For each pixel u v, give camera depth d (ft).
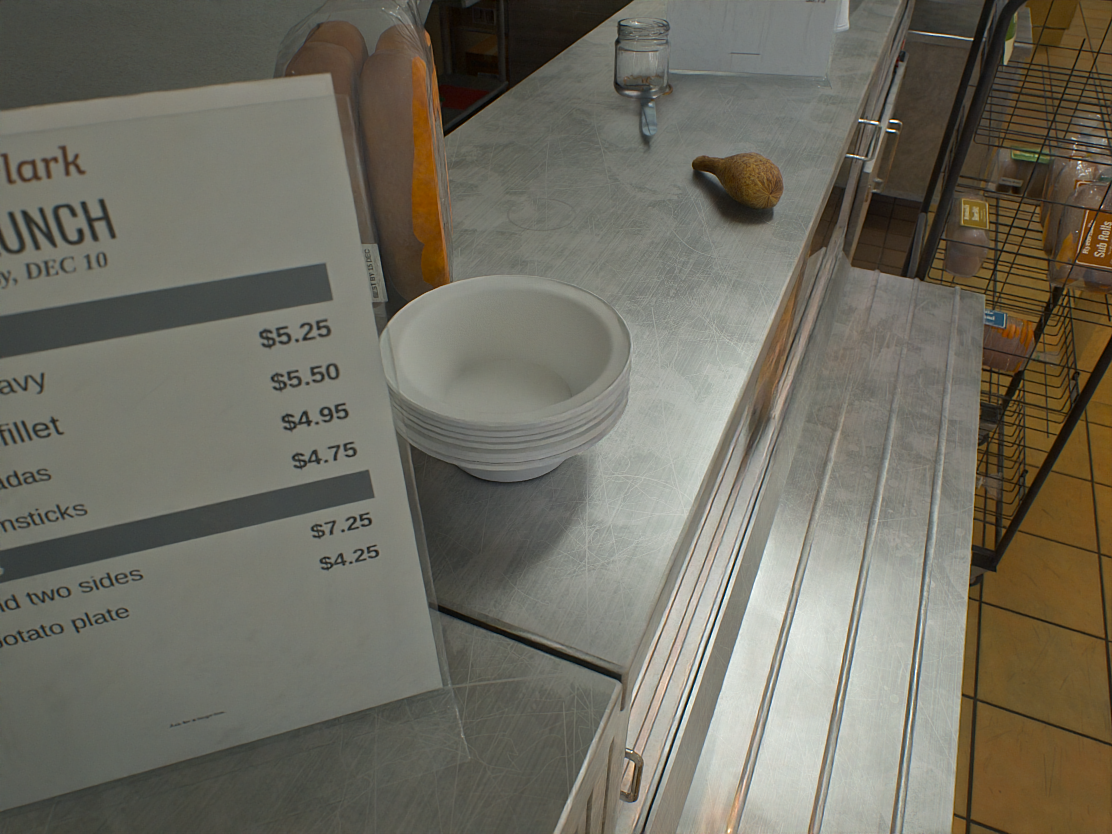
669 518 1.585
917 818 2.797
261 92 0.814
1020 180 6.402
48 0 2.974
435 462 1.701
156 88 2.764
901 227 12.227
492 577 1.475
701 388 1.889
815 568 3.629
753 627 3.394
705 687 3.103
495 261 2.323
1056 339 10.042
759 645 3.328
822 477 4.044
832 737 3.008
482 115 3.171
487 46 15.258
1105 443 8.594
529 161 2.844
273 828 1.138
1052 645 6.709
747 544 3.608
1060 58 18.555
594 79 3.490
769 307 2.148
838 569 3.625
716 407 1.838
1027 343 6.305
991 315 6.510
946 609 3.461
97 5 3.035
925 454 4.190
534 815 1.154
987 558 6.864
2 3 2.884
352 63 1.788
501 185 2.698
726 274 2.274
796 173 2.779
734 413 1.832
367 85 1.736
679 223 2.500
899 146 11.323
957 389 4.596
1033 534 7.639
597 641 1.374
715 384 1.901
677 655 3.098
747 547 3.601
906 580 3.578
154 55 2.900
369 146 1.814
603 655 1.353
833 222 4.608
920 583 3.565
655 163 2.834
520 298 1.757
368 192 1.904
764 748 2.993
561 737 1.244
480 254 2.353
